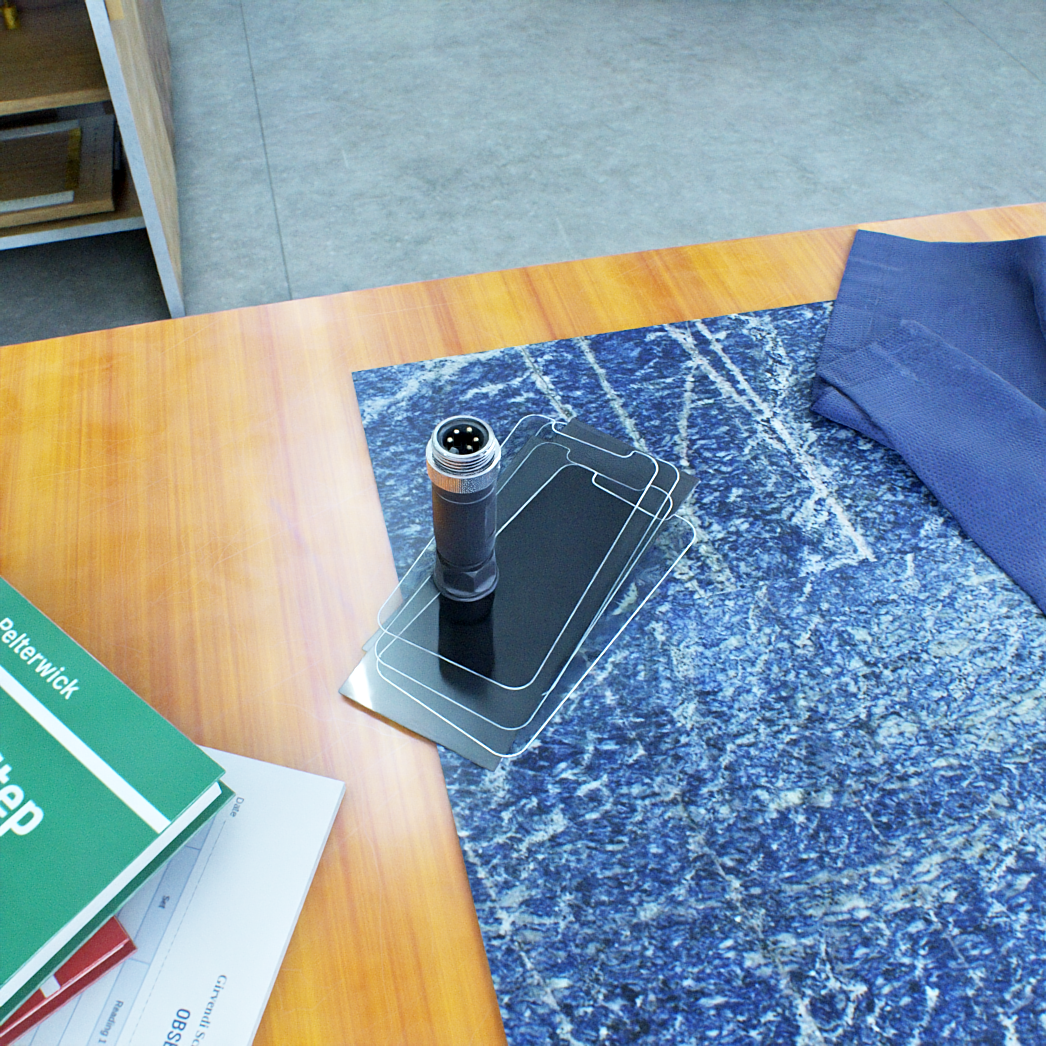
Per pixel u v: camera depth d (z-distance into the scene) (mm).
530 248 1858
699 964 325
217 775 329
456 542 387
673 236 1890
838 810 360
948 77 2337
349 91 2229
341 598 417
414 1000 318
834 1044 309
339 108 2180
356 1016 315
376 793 363
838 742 377
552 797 362
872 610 415
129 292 1766
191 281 1786
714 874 344
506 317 533
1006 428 474
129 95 1447
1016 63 2399
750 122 2169
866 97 2258
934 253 574
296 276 1797
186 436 475
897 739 378
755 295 548
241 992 314
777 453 471
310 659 399
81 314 1727
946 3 2613
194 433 476
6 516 442
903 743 377
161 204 1644
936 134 2161
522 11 2506
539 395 493
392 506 447
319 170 2019
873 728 381
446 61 2325
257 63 2315
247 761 365
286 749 374
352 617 412
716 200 1971
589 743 376
